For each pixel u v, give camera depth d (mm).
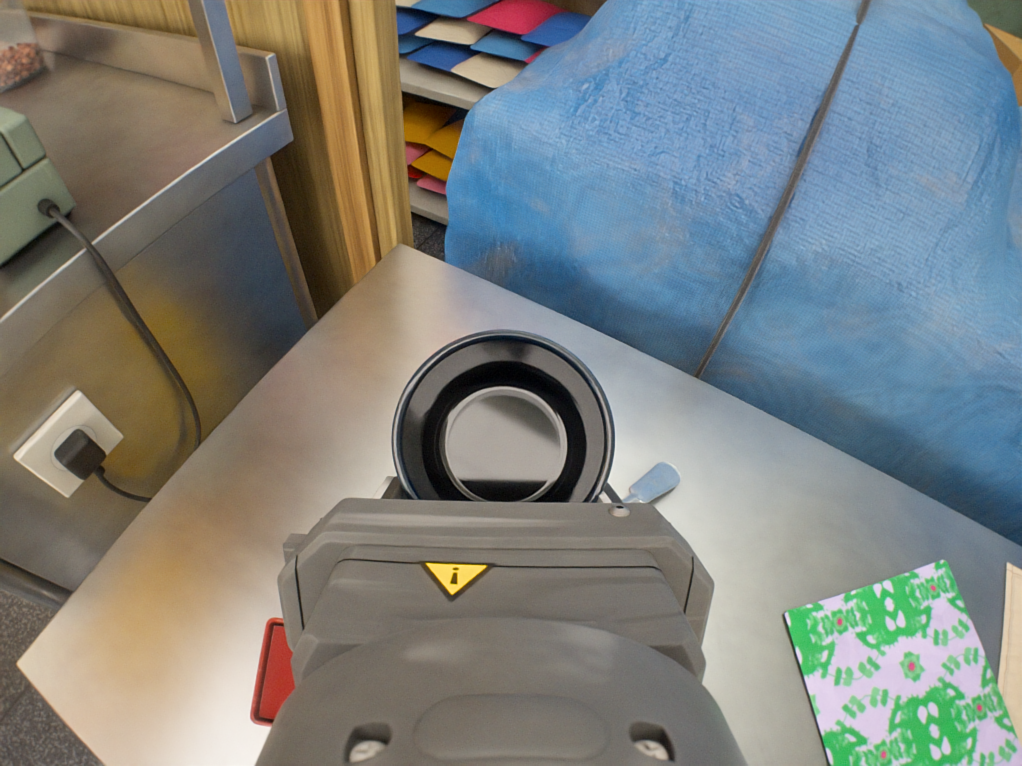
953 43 356
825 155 426
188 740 291
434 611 110
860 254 435
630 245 544
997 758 293
